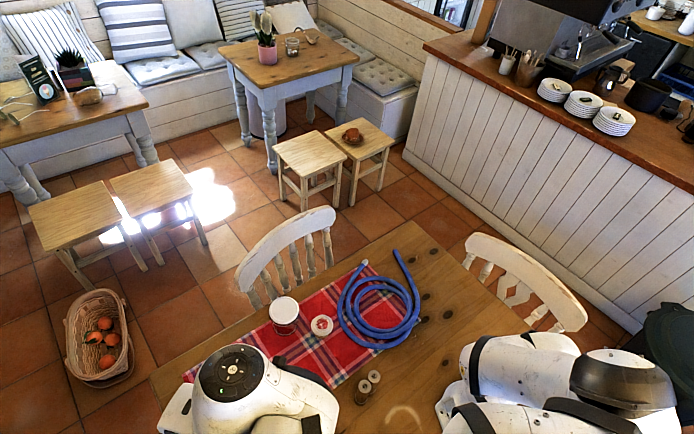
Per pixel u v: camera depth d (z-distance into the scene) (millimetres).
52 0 2285
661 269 1802
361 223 2447
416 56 2803
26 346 1736
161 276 2049
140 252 2144
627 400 393
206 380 395
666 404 395
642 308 1958
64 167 2496
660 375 410
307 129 3117
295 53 2346
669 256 1750
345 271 1274
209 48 2831
